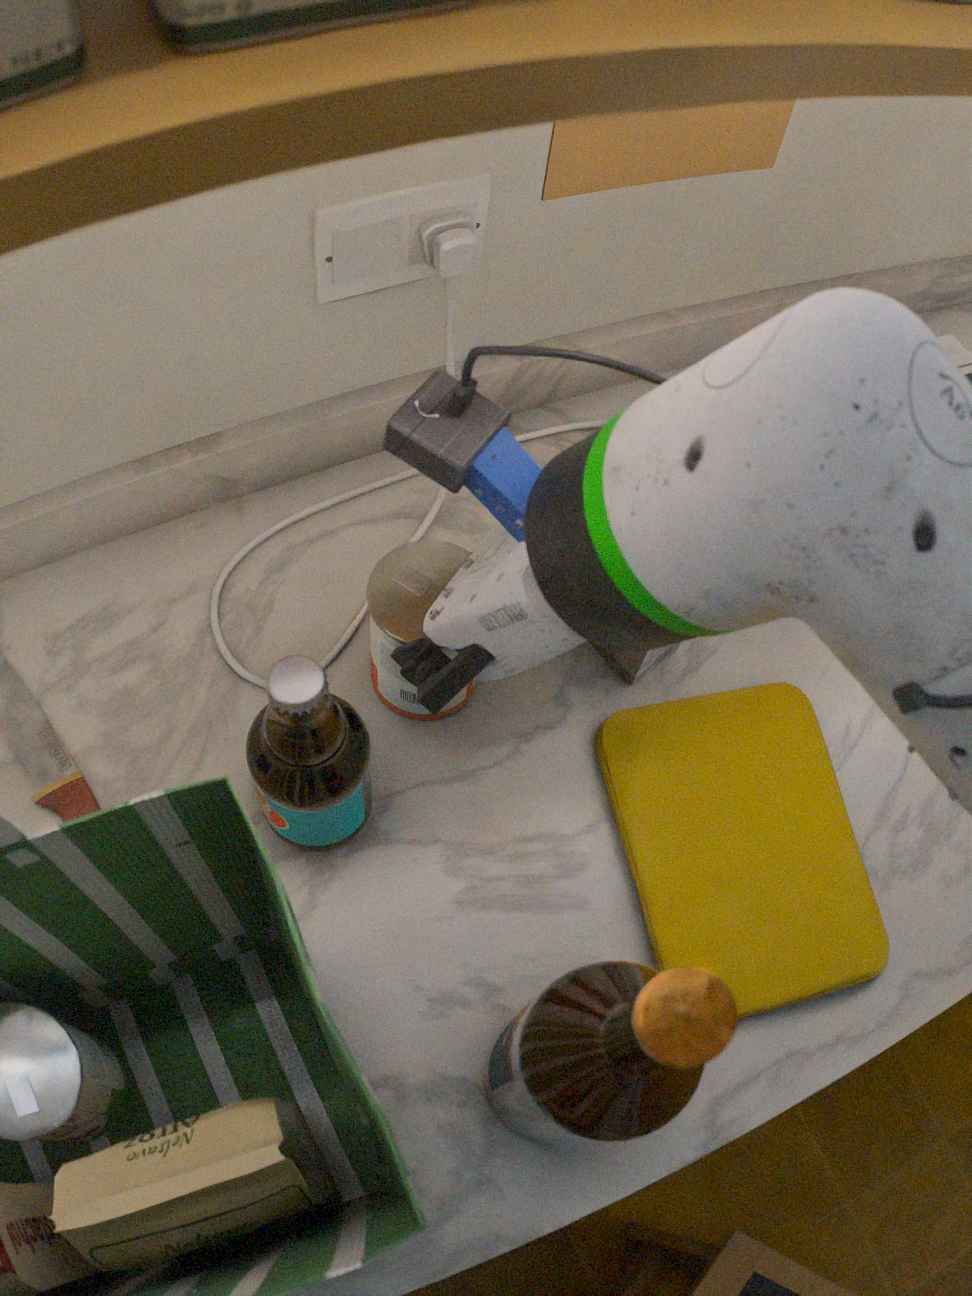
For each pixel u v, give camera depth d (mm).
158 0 210
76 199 207
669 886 627
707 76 253
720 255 776
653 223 712
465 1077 578
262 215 560
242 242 571
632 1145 566
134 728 661
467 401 452
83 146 197
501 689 701
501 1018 597
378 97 220
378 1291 509
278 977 591
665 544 361
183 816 404
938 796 694
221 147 214
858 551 308
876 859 667
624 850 656
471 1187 546
